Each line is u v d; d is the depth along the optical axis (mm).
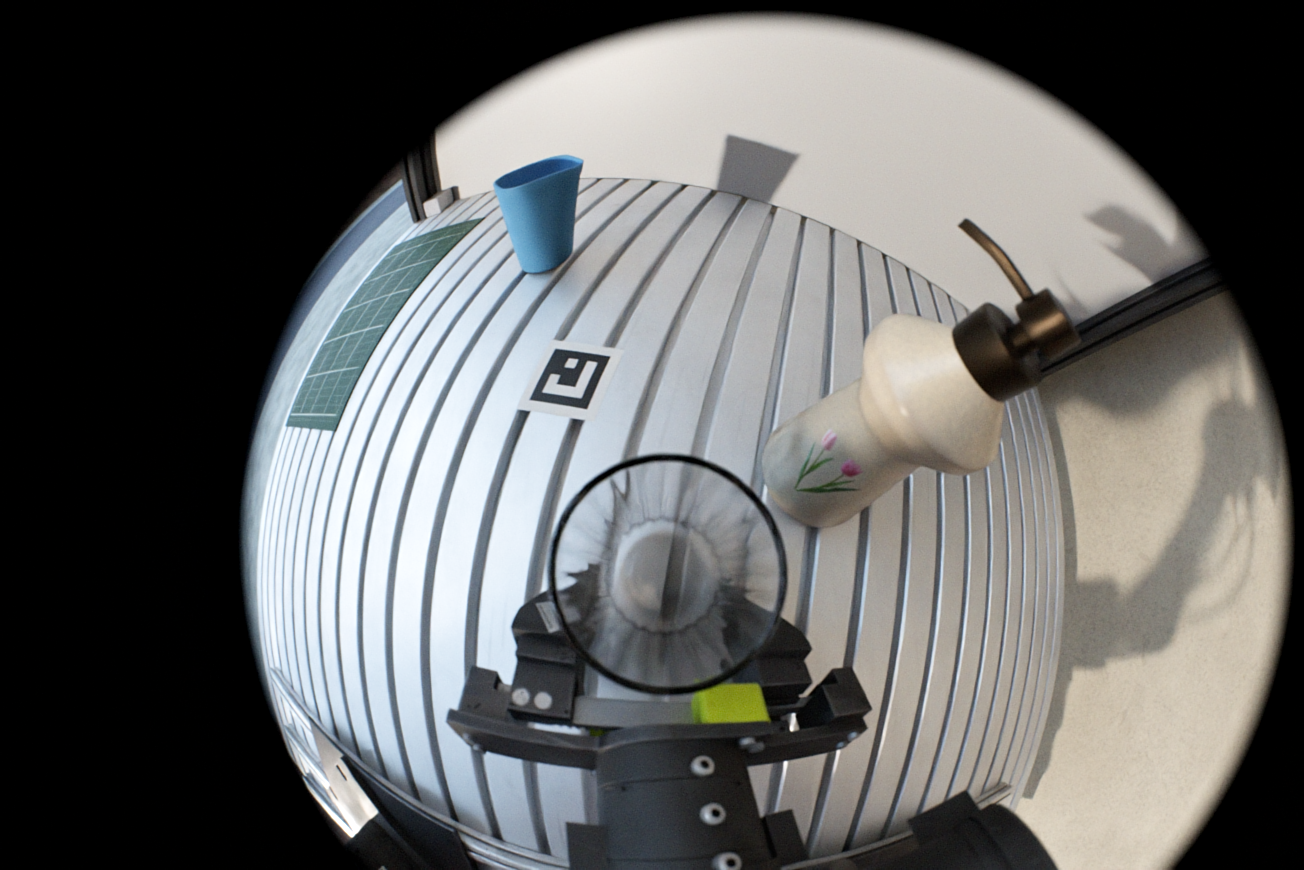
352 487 95
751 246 233
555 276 170
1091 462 379
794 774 180
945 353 80
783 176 214
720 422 197
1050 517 338
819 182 217
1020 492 314
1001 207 167
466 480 138
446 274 129
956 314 338
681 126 134
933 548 242
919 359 83
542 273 164
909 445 95
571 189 101
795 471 161
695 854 52
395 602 107
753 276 232
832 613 204
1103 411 344
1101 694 283
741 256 227
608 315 180
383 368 104
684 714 100
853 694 122
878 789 198
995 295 310
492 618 136
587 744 76
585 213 188
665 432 185
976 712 243
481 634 132
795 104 105
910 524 238
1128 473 301
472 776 107
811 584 204
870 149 155
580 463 166
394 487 114
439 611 122
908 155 148
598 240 183
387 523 110
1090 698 300
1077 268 184
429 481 127
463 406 139
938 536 254
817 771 185
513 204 81
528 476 154
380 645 95
